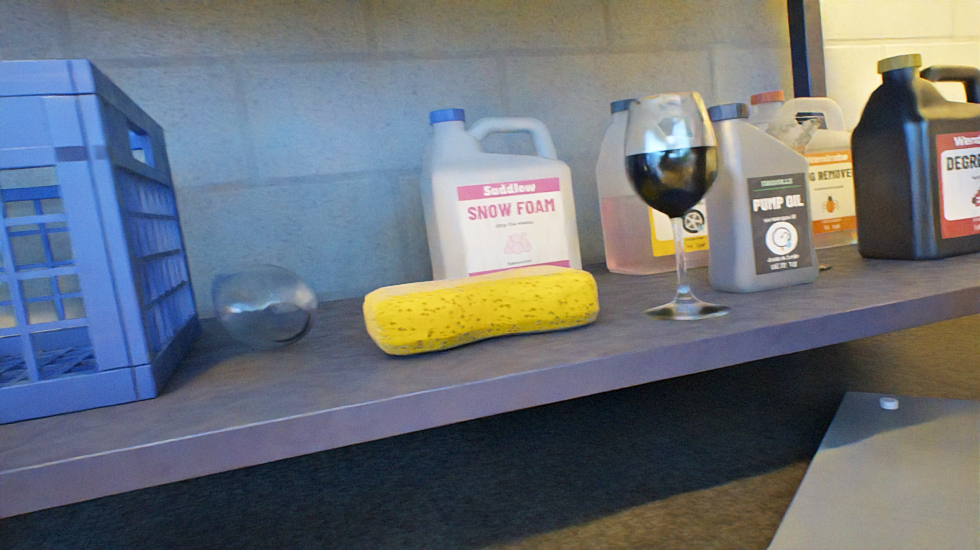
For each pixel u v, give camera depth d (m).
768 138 0.663
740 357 0.505
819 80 1.182
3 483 0.353
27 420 0.455
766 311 0.565
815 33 1.172
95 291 0.462
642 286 0.785
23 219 0.447
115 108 0.514
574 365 0.460
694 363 0.492
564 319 0.560
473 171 0.799
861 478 0.592
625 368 0.473
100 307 0.463
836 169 0.976
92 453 0.368
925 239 0.752
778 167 0.662
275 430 0.397
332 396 0.435
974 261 0.717
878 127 0.778
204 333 0.772
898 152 0.758
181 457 0.381
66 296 0.736
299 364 0.546
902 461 0.617
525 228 0.823
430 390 0.428
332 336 0.663
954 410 0.728
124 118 0.546
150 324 0.527
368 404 0.415
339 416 0.409
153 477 0.377
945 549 0.471
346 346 0.603
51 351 0.713
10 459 0.372
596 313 0.579
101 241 0.461
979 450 0.623
